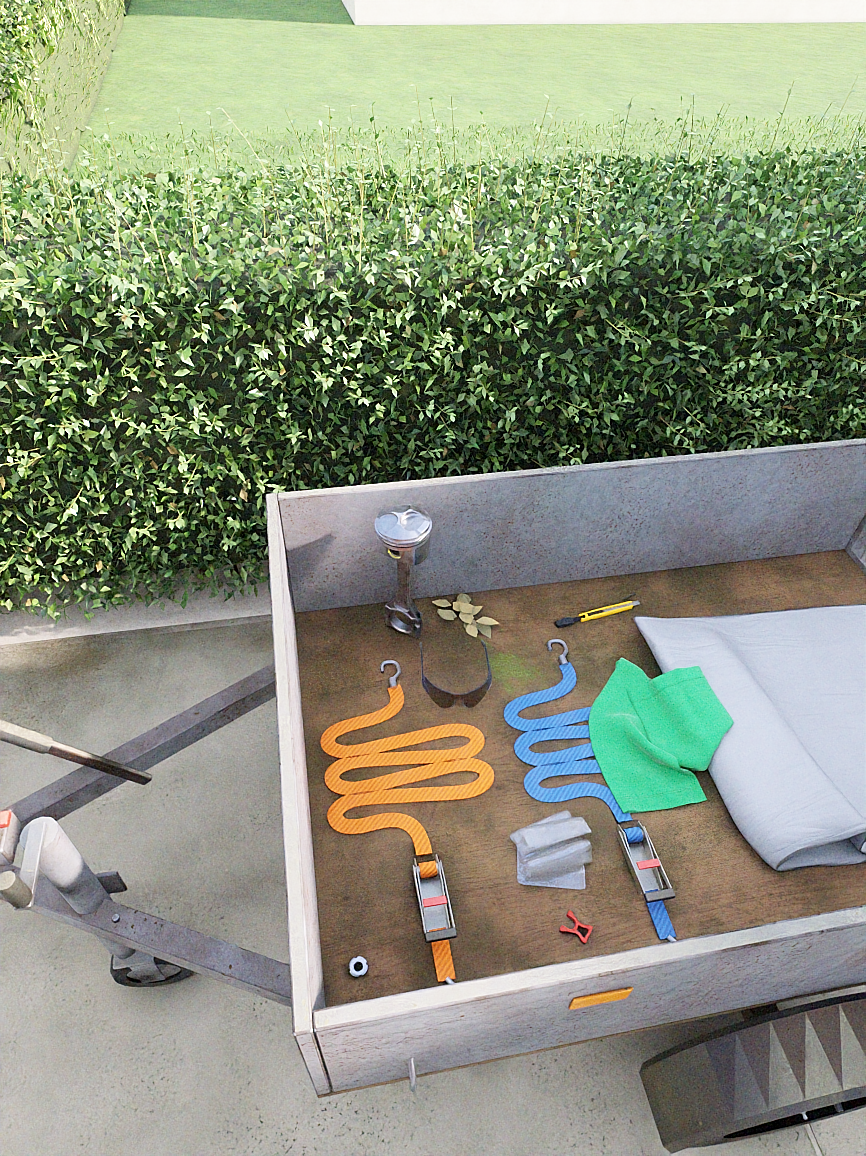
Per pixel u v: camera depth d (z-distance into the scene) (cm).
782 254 155.2
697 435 173.6
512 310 154.3
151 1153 122.6
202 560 193.2
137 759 130.6
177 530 184.7
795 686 141.2
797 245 165.0
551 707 137.4
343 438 172.1
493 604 154.7
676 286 155.2
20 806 123.3
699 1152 124.5
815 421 189.9
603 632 150.2
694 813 123.6
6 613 191.6
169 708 182.1
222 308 147.3
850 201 169.4
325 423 170.3
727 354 176.2
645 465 139.8
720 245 150.7
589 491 142.0
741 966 86.5
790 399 188.7
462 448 182.3
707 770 129.2
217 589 210.0
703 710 129.1
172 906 149.8
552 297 154.5
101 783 128.4
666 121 537.6
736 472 145.4
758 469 145.8
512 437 179.0
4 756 171.9
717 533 157.2
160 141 483.9
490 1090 129.8
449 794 124.5
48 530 171.5
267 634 198.9
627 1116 127.7
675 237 152.0
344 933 109.1
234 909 149.7
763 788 118.9
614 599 156.5
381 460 176.2
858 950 91.3
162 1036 134.1
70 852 101.9
